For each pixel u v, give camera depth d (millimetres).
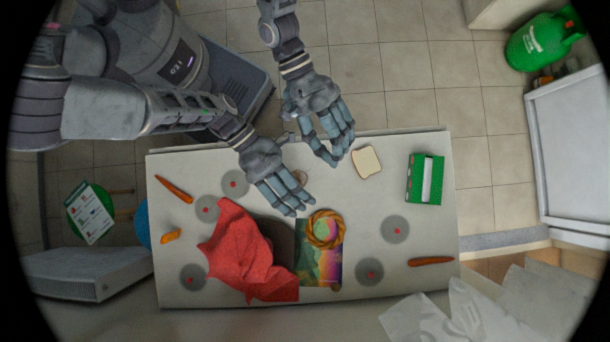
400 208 916
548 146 1536
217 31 1707
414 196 867
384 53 1696
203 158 926
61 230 1669
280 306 922
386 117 1682
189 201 894
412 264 882
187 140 1684
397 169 920
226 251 825
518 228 1652
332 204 917
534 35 1356
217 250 819
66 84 285
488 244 1645
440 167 870
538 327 363
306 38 1703
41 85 249
